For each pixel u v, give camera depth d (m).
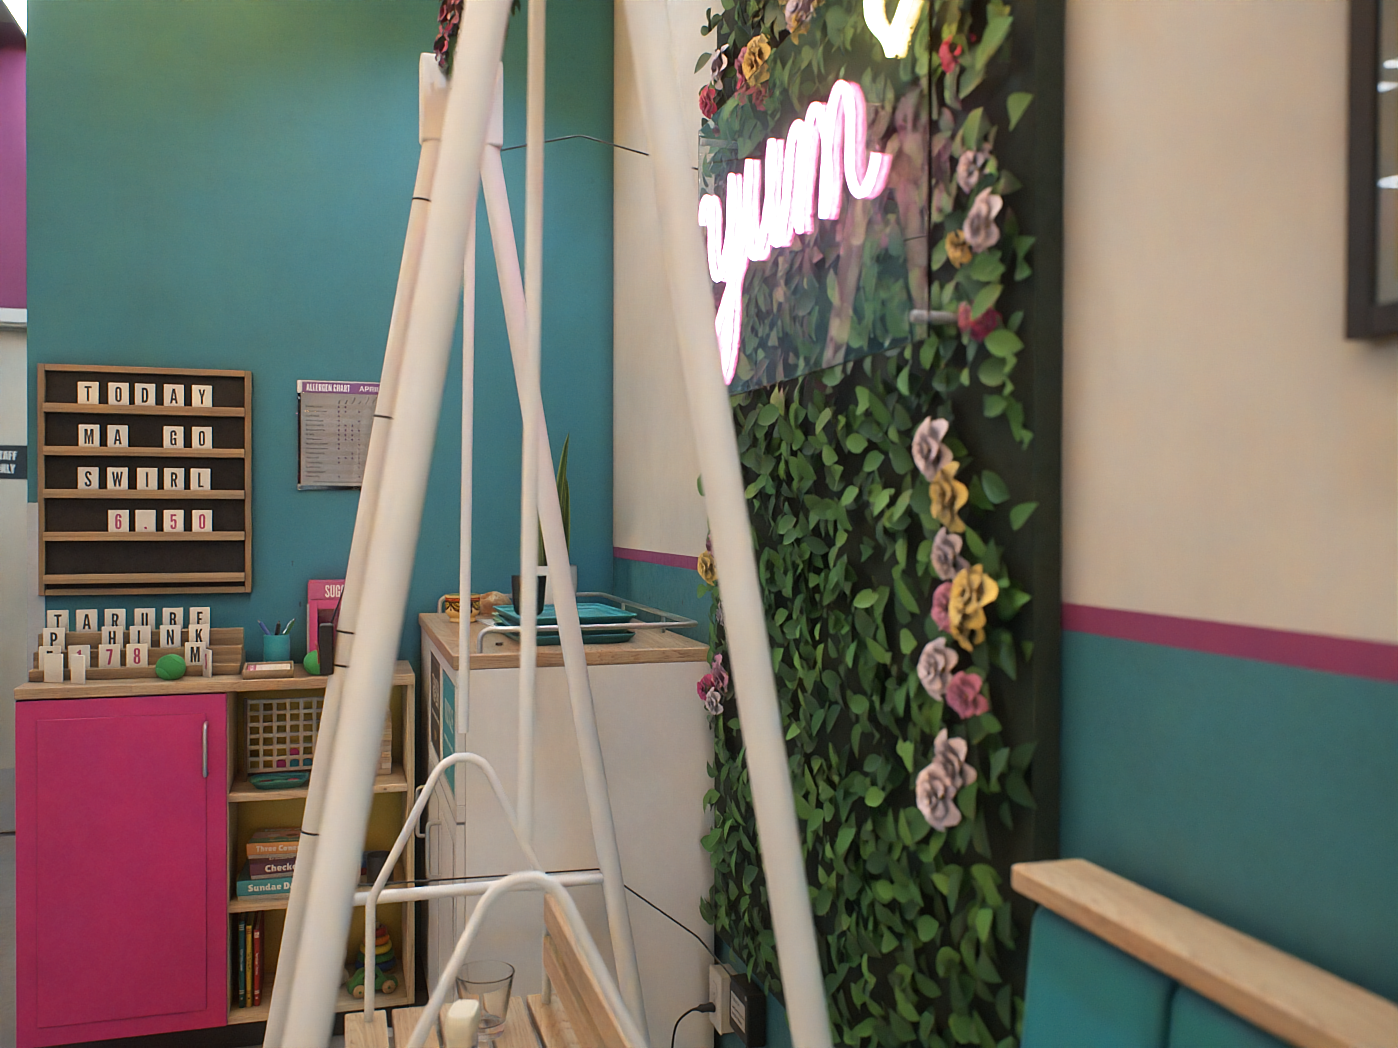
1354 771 0.930
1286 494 0.996
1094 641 1.249
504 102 3.328
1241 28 1.046
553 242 3.371
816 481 1.881
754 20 2.107
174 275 3.086
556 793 2.358
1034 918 1.211
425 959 3.103
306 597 3.188
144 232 3.064
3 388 4.834
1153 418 1.159
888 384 1.602
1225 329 1.065
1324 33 0.958
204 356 3.108
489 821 2.320
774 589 2.017
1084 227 1.266
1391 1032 0.826
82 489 2.980
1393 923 0.896
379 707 1.114
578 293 3.394
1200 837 1.096
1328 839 0.954
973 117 1.369
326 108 3.190
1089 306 1.257
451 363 3.292
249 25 3.132
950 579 1.410
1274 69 1.009
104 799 2.769
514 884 1.347
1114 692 1.217
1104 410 1.233
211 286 3.112
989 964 1.336
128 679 2.867
